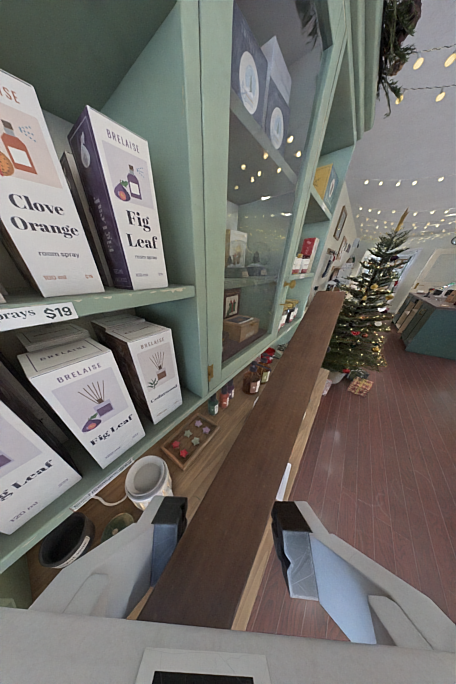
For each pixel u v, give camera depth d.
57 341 0.239
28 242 0.132
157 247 0.200
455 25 0.579
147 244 0.190
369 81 0.449
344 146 0.631
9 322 0.122
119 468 0.256
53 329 0.271
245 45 0.256
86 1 0.132
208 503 0.055
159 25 0.145
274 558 0.846
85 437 0.211
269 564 0.829
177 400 0.351
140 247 0.185
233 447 0.065
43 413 0.252
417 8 0.377
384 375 2.265
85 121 0.130
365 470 1.208
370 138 1.082
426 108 0.882
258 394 0.872
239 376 1.019
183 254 0.239
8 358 0.273
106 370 0.203
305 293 0.931
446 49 0.643
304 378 0.080
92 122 0.128
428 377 2.213
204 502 0.055
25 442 0.172
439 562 0.829
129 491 0.405
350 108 0.480
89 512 0.454
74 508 0.218
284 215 0.498
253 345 0.541
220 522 0.051
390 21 0.396
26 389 0.231
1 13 0.137
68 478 0.222
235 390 0.902
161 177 0.208
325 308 0.117
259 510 0.051
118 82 0.189
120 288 0.214
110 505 0.463
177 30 0.140
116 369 0.213
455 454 1.303
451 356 2.609
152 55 0.158
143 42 0.156
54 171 0.129
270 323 0.621
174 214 0.219
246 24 0.246
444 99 0.835
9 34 0.149
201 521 0.052
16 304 0.123
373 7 0.321
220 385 0.438
